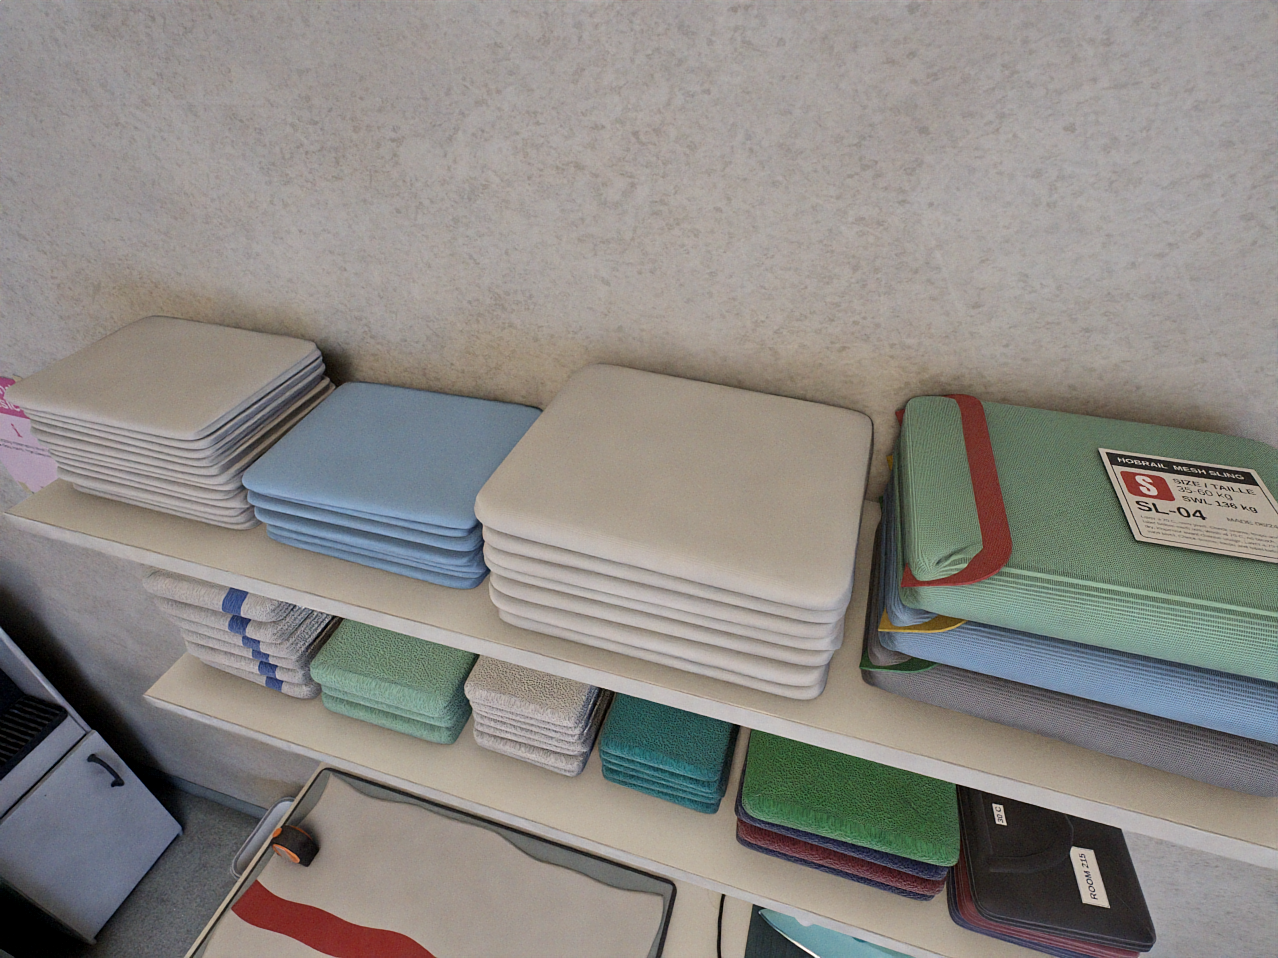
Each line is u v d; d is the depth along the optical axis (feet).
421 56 2.056
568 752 2.781
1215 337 1.874
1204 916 3.423
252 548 2.330
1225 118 1.597
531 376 2.654
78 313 3.228
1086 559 1.528
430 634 2.096
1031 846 2.390
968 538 1.579
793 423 2.087
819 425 2.078
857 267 2.045
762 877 2.558
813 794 2.428
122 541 2.357
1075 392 2.074
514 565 1.858
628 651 1.953
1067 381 2.062
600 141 2.049
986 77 1.684
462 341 2.652
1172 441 1.871
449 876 3.983
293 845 3.921
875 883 2.489
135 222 2.785
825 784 2.457
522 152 2.139
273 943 3.721
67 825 5.739
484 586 2.196
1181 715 1.549
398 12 2.001
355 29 2.066
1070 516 1.640
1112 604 1.463
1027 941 2.349
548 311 2.456
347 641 3.009
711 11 1.771
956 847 2.301
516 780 2.848
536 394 2.699
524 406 2.484
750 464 1.936
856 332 2.165
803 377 2.313
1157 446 1.852
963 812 2.501
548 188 2.183
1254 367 1.890
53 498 2.534
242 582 2.251
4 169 2.825
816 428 2.066
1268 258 1.733
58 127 2.615
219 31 2.197
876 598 1.942
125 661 5.692
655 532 1.714
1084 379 2.044
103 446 2.313
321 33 2.104
